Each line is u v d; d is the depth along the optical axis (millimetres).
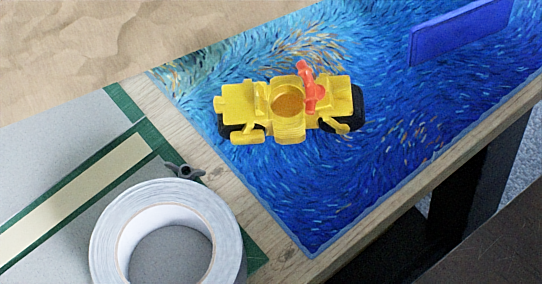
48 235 958
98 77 1011
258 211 955
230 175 970
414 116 980
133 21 1032
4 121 1000
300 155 971
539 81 987
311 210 951
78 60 1020
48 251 950
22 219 965
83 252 948
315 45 1013
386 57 1004
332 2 1030
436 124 975
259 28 1024
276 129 942
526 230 913
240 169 970
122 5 1041
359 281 1504
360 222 946
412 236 1525
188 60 1015
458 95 985
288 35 1019
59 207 967
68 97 1005
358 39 1013
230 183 967
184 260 939
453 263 906
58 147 988
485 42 1004
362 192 955
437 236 1522
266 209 954
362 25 1019
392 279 1518
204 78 1007
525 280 896
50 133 994
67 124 996
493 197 1399
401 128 976
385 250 1519
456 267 904
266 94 944
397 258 1514
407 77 995
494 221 917
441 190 1409
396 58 1003
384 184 956
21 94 1010
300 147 974
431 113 980
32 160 984
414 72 997
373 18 1021
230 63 1012
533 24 1006
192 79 1007
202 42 1020
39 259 947
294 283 928
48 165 982
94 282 883
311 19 1024
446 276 902
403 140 971
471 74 992
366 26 1018
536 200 922
